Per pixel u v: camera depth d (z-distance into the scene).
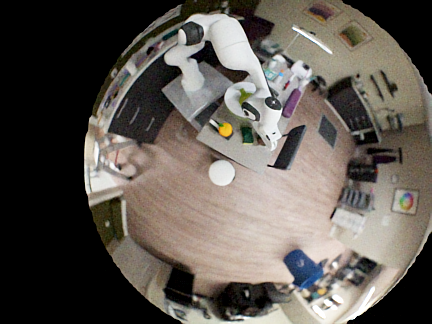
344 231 1.776
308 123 1.791
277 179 1.542
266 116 0.354
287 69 0.761
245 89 0.481
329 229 2.103
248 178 1.389
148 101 0.485
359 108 1.522
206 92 0.570
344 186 2.275
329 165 1.997
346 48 0.758
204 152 1.190
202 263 1.057
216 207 1.227
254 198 1.414
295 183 1.659
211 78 0.574
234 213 1.310
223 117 0.575
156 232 0.828
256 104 0.341
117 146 0.367
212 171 0.865
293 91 0.712
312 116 1.842
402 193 0.821
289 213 1.622
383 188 1.365
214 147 0.559
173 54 0.181
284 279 1.642
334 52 1.016
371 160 1.951
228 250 1.243
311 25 0.638
